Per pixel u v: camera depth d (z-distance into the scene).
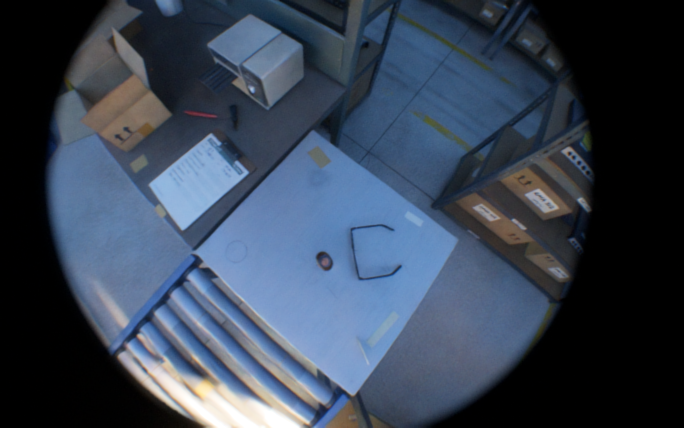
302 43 0.912
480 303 1.467
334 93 0.929
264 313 0.664
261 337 0.644
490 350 1.358
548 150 0.771
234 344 0.639
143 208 1.622
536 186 1.049
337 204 0.780
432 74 2.114
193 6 1.105
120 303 1.394
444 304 1.465
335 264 0.717
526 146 1.168
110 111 0.653
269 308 0.669
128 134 0.774
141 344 0.627
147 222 1.589
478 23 2.429
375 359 0.628
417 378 1.309
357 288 0.695
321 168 0.821
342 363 0.623
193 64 0.966
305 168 0.820
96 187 1.660
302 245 0.733
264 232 0.743
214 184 0.785
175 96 0.908
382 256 0.728
